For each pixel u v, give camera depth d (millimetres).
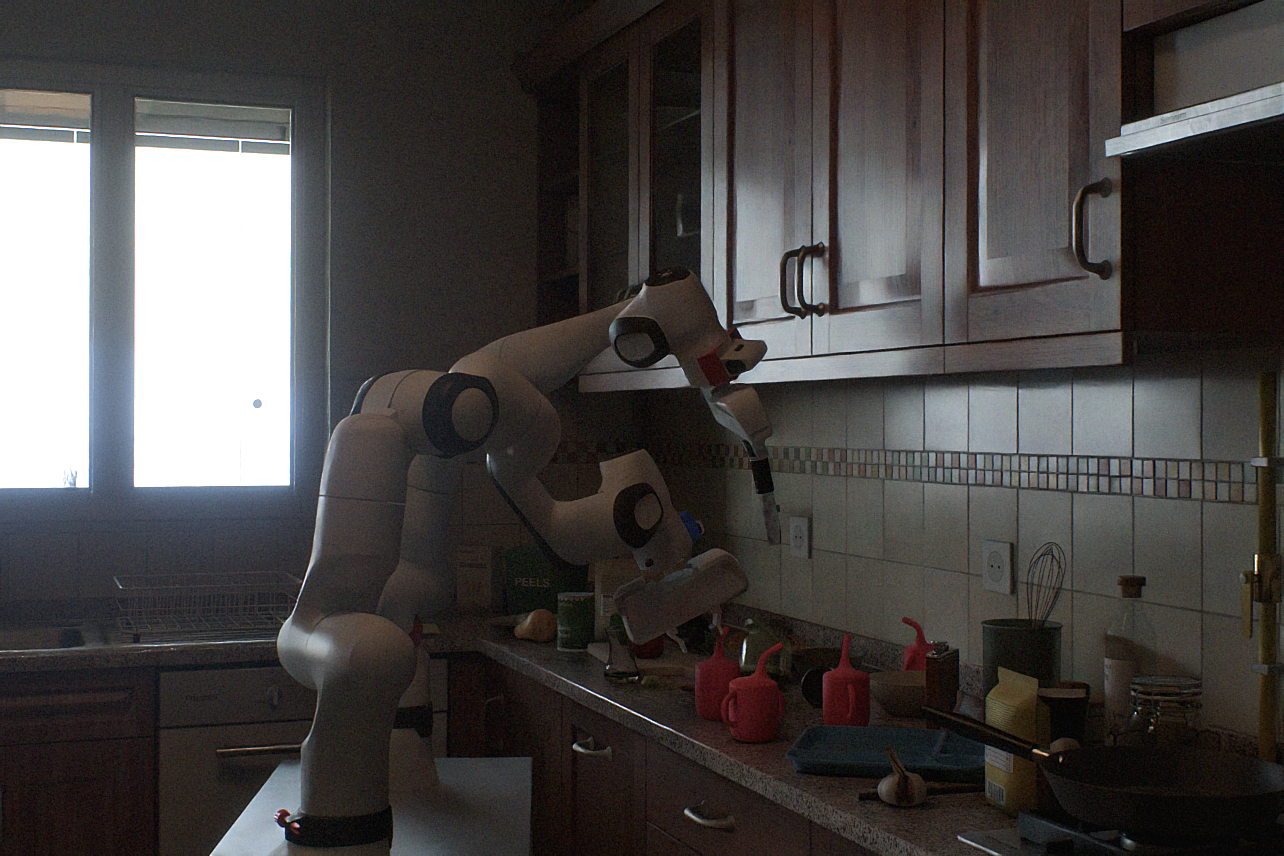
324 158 4162
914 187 2395
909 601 3043
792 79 2779
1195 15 1848
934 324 2330
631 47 3502
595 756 2841
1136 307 1940
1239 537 2217
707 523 3944
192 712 3381
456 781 2941
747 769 2234
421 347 4152
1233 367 2229
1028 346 2113
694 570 2556
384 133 4122
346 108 4090
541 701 3229
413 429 2150
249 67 4041
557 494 4265
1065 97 2041
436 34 4169
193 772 3387
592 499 2460
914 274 2394
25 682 3285
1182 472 2326
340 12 4086
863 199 2532
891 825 1906
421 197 4154
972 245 2246
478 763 3096
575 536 2454
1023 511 2697
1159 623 2372
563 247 4256
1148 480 2396
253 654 3409
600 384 3685
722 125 3042
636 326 2552
